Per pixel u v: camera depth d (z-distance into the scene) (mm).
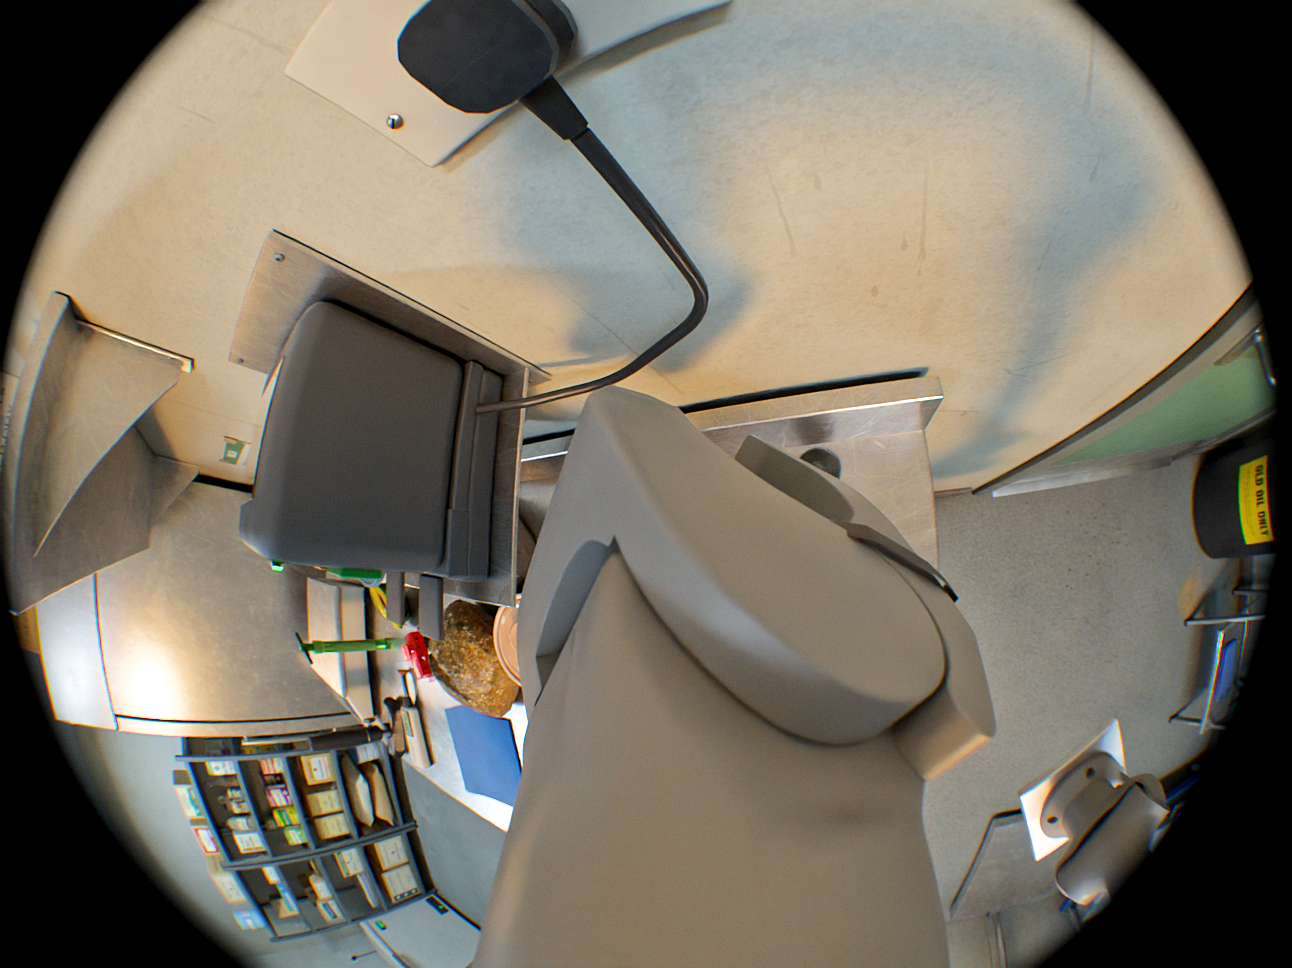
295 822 1114
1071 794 107
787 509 65
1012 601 773
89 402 83
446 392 226
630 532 54
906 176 101
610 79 80
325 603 705
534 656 87
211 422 323
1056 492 747
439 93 54
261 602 780
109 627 272
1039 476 713
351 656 673
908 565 65
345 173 95
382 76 56
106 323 83
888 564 61
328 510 153
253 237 105
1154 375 152
